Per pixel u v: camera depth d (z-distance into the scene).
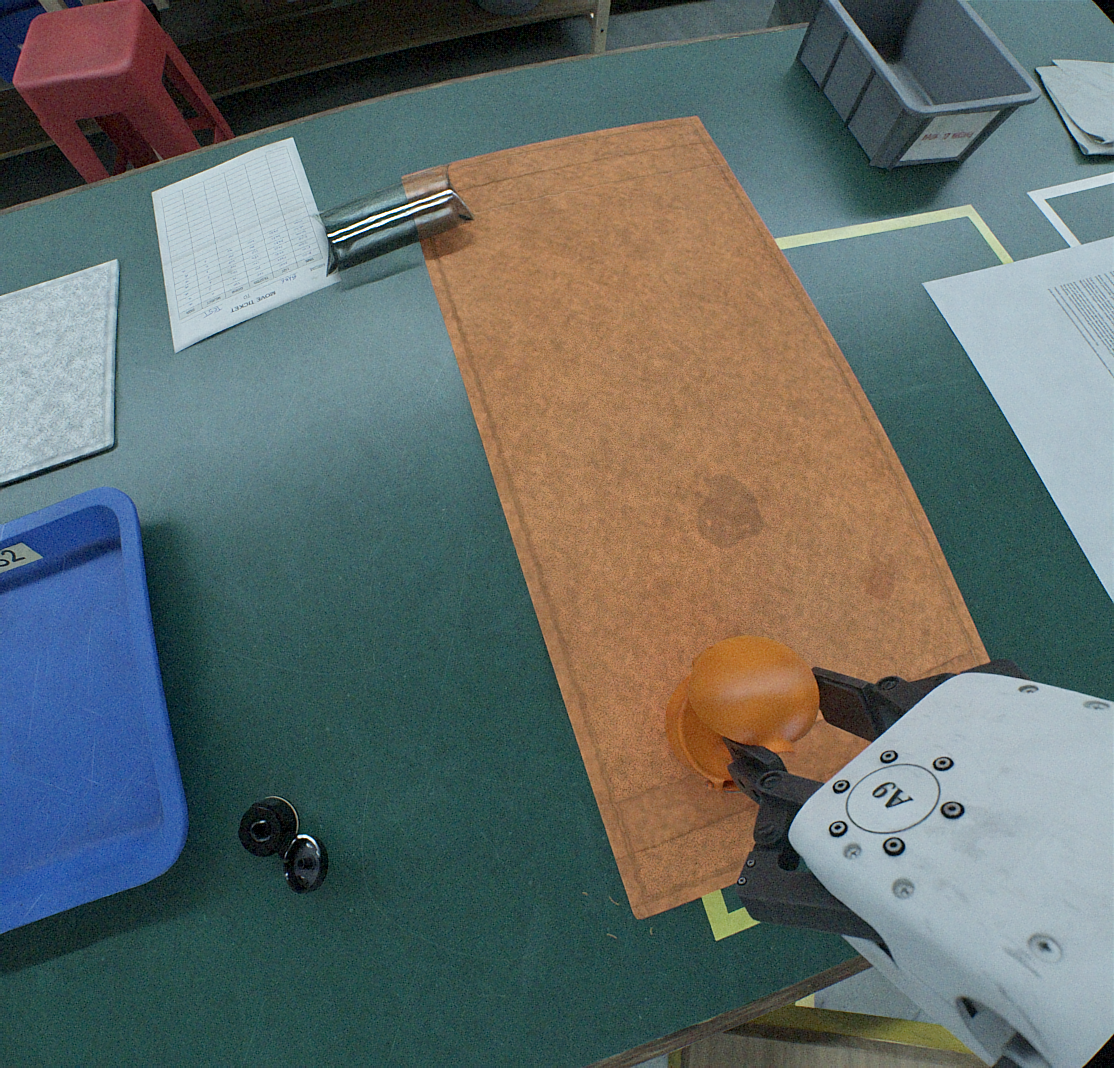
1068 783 0.112
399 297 0.388
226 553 0.333
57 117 0.973
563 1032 0.256
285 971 0.264
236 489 0.346
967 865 0.109
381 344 0.376
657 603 0.321
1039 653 0.311
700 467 0.345
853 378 0.365
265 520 0.339
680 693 0.277
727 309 0.381
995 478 0.346
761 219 0.408
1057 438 0.355
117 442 0.357
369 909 0.274
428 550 0.333
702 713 0.229
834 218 0.414
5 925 0.242
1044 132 0.452
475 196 0.414
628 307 0.381
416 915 0.274
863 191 0.424
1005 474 0.347
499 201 0.412
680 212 0.409
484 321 0.377
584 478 0.343
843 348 0.375
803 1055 0.352
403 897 0.277
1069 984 0.084
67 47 0.947
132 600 0.292
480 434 0.352
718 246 0.398
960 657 0.309
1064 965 0.086
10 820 0.282
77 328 0.383
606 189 0.416
